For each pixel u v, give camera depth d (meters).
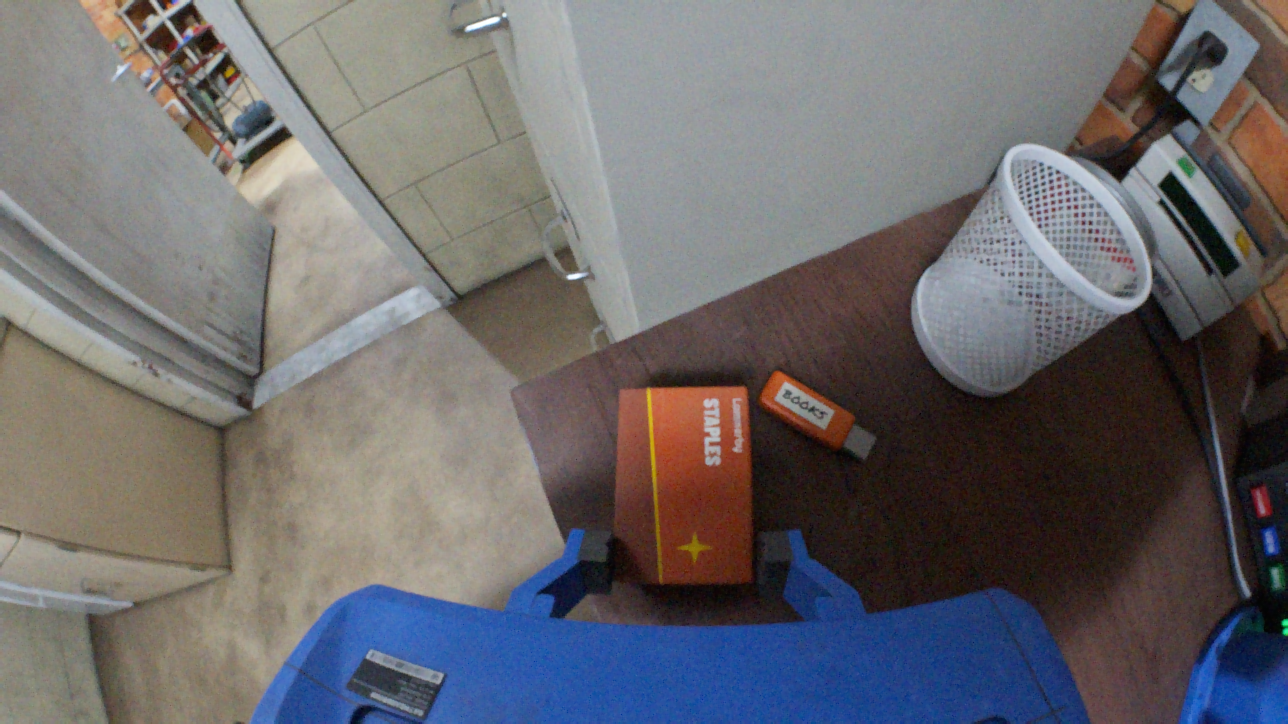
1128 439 0.150
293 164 1.697
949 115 0.216
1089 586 0.124
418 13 0.505
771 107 0.169
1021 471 0.158
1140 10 0.139
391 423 1.009
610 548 0.138
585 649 0.085
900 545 0.155
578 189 0.272
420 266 0.978
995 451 0.165
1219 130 0.130
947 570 0.146
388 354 1.100
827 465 0.175
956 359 0.184
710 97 0.154
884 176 0.253
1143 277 0.093
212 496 0.901
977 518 0.154
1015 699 0.051
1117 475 0.143
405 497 0.922
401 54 0.552
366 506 0.918
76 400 0.481
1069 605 0.123
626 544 0.143
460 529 0.881
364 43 0.501
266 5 0.352
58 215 0.363
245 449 1.018
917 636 0.076
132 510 0.574
